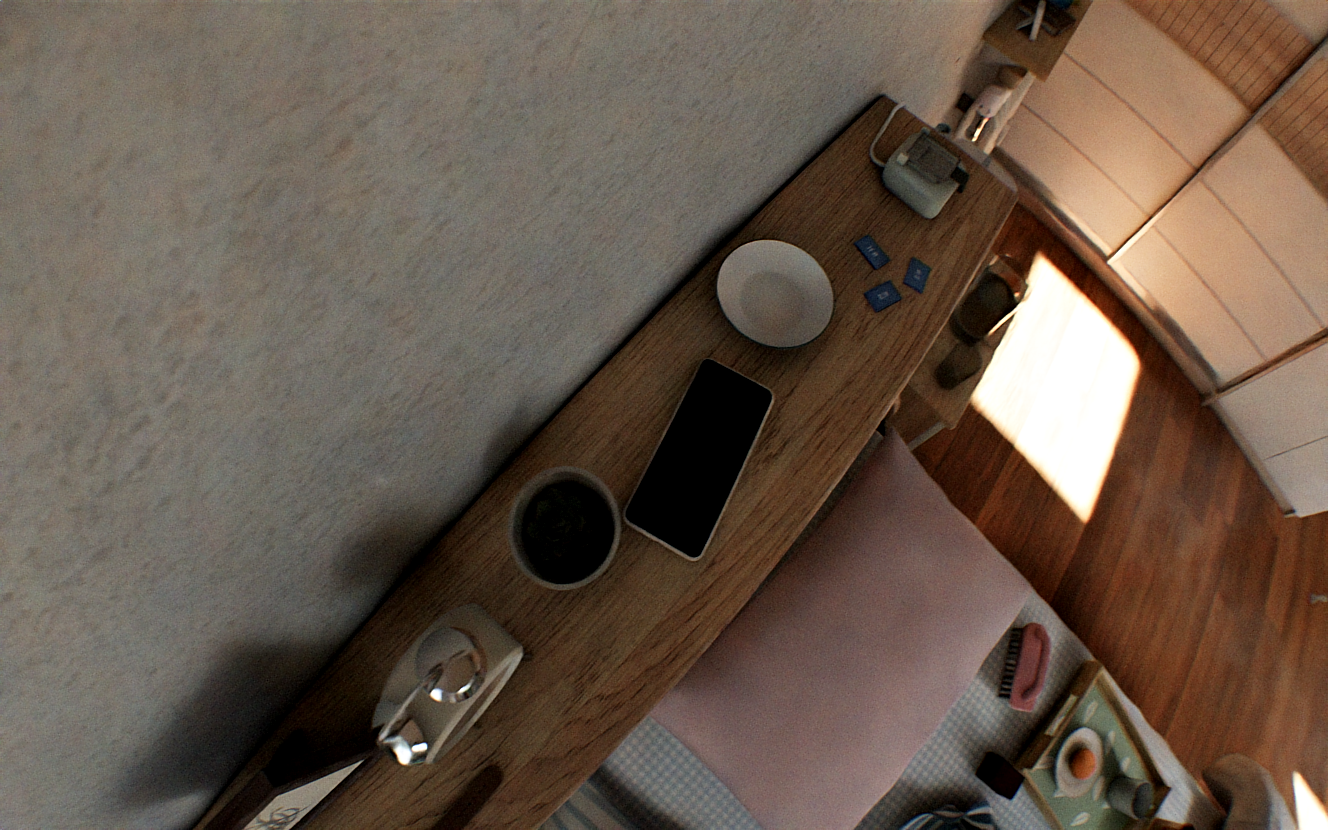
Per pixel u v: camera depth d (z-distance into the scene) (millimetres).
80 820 176
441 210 199
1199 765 1019
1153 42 903
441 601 379
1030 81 1053
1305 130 632
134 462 137
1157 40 888
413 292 217
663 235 373
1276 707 1013
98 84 68
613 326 412
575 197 264
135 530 150
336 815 323
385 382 239
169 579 179
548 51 181
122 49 69
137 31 69
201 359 144
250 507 206
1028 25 804
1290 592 1145
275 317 163
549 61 186
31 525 104
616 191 289
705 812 750
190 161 103
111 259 97
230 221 125
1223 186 955
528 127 204
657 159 298
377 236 180
